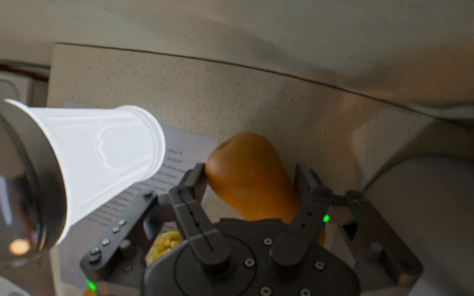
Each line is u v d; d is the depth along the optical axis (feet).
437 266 0.272
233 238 0.266
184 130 0.597
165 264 0.217
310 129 0.599
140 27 0.364
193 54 0.546
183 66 0.577
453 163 0.441
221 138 0.600
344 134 0.602
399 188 0.475
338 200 0.360
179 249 0.242
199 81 0.582
